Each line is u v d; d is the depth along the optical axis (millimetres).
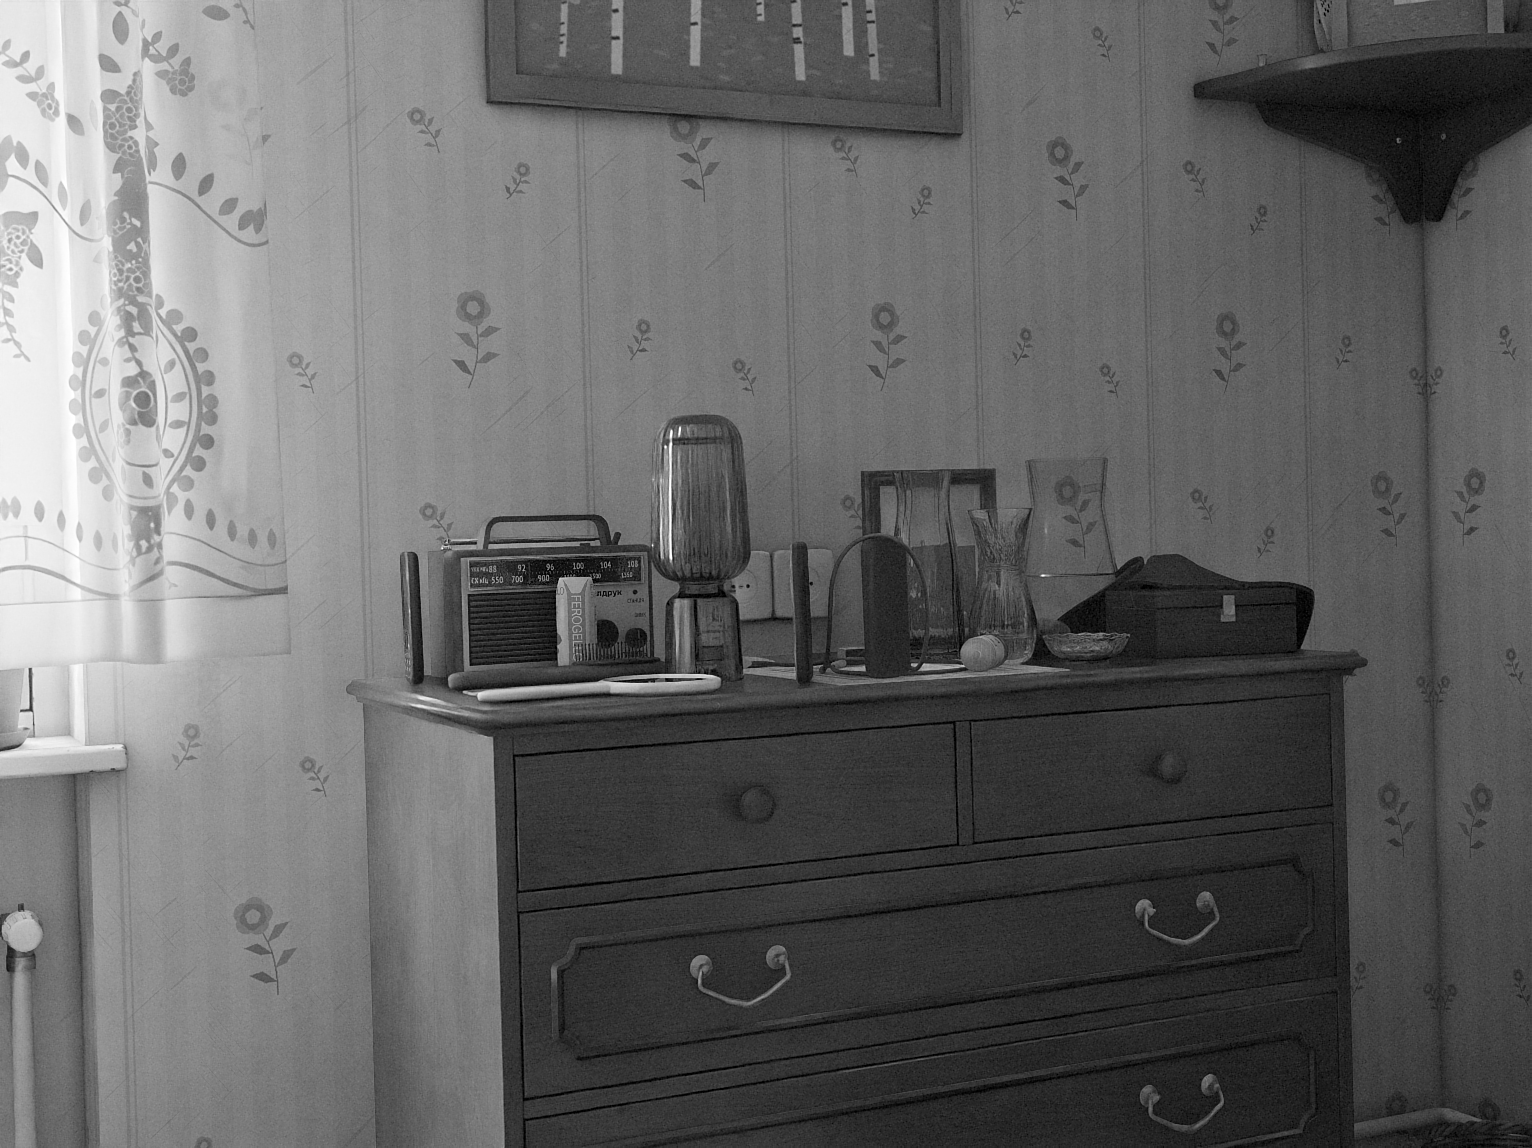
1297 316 2754
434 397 2229
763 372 2404
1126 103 2630
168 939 2107
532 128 2278
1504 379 2725
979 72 2533
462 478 2243
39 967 2175
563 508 2295
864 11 2454
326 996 2179
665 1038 1779
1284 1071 2083
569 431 2298
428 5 2225
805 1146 1843
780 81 2405
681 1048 1790
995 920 1931
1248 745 2062
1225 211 2701
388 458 2207
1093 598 2301
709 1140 1802
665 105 2330
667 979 1784
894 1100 1878
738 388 2390
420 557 2223
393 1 2208
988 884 1928
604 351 2316
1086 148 2604
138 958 2094
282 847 2158
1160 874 2009
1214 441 2694
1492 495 2750
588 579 2027
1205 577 2226
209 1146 2126
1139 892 2004
